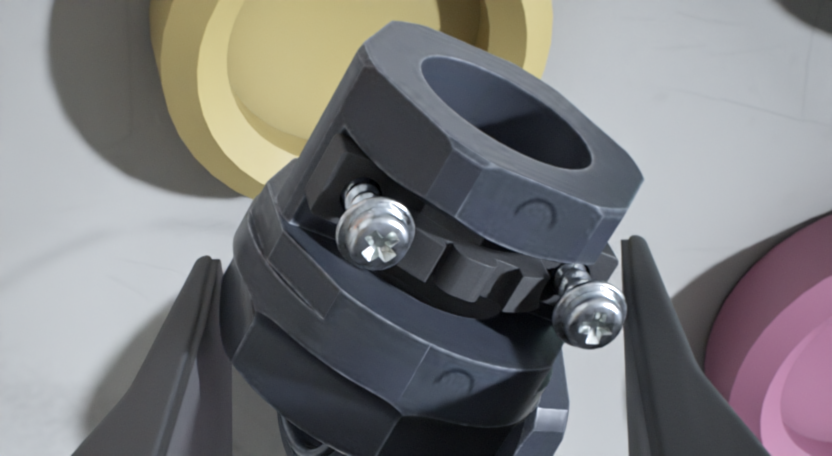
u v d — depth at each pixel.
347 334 0.241
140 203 0.375
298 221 0.248
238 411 0.411
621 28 0.371
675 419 0.233
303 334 0.243
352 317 0.240
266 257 0.247
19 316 0.386
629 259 0.259
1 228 0.373
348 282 0.242
